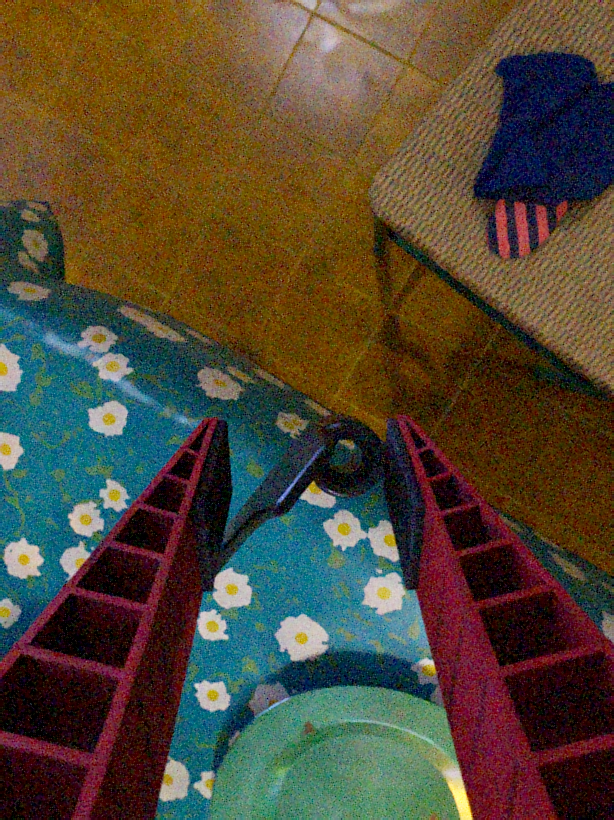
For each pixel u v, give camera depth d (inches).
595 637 2.57
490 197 22.66
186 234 43.05
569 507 41.59
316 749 13.62
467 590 2.86
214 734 14.19
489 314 31.95
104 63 42.39
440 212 23.26
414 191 23.30
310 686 13.69
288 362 43.14
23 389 13.51
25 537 14.26
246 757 13.42
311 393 43.18
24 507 14.16
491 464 41.98
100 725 2.62
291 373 43.21
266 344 43.21
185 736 14.31
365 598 13.08
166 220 43.14
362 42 39.81
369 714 12.92
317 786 13.74
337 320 42.28
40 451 13.86
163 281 43.72
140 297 44.11
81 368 13.28
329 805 13.75
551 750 2.09
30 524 14.19
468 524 3.58
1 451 14.03
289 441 13.74
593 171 21.80
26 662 2.57
